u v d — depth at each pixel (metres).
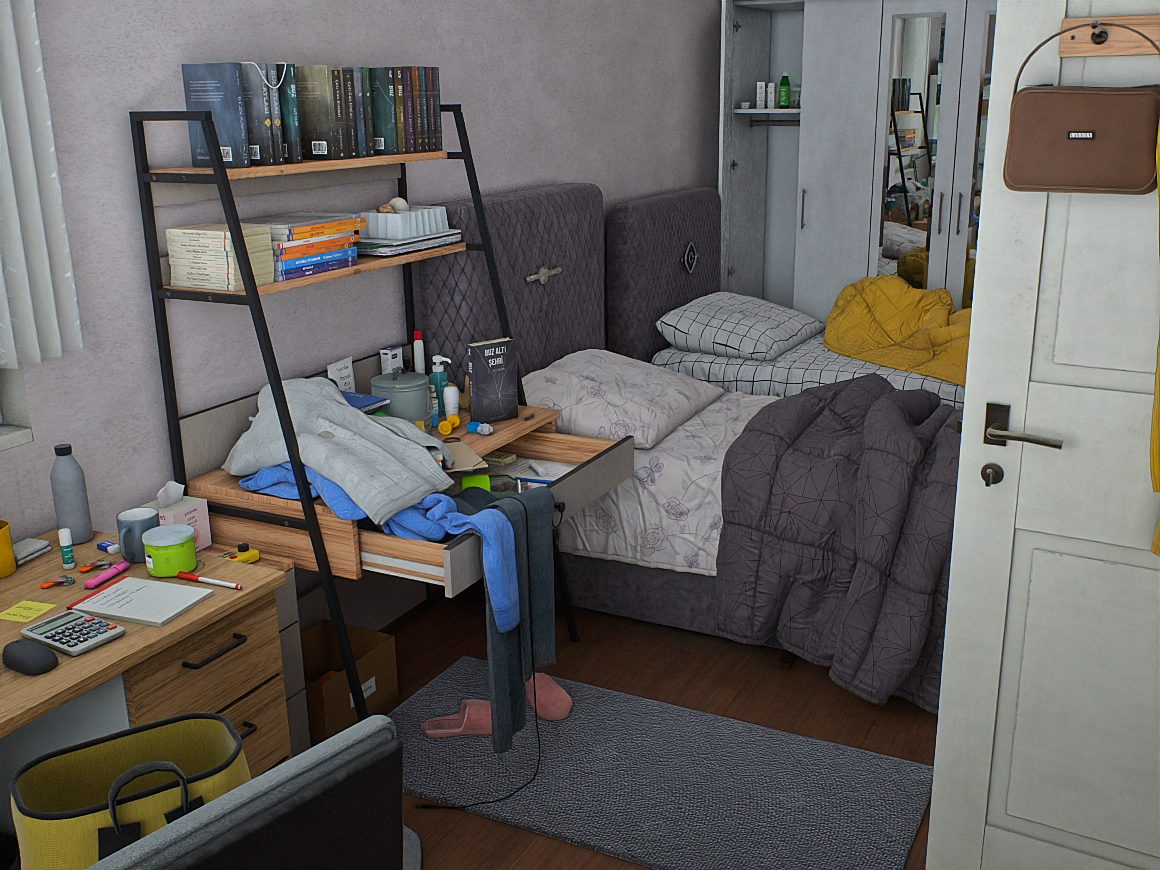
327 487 2.577
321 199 3.184
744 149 5.940
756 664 3.451
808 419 3.443
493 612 2.652
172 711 2.074
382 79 3.082
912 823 2.682
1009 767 2.273
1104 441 2.019
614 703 3.228
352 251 2.947
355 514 2.550
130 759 1.566
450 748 3.017
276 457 2.653
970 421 2.131
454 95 3.692
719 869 2.533
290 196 3.072
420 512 2.638
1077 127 1.831
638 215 4.648
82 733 2.078
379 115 3.115
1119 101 1.795
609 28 4.591
